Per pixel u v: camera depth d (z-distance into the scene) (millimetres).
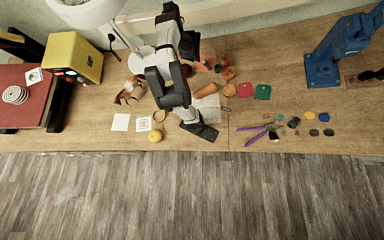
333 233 1277
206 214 1476
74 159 1931
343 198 1313
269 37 849
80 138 943
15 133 1045
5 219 1904
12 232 1847
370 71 663
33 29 972
